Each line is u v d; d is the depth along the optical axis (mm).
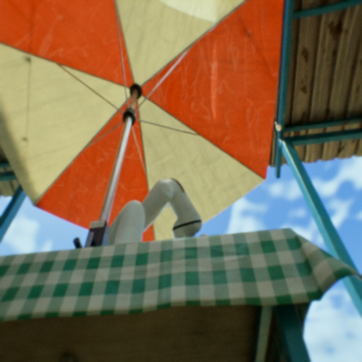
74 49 1763
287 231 529
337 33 2440
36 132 1943
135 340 726
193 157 2122
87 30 1699
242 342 730
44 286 503
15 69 1737
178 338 720
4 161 2991
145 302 460
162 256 522
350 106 2685
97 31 1717
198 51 1757
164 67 1876
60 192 2205
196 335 712
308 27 2399
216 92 1840
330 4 2312
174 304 441
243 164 2056
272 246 506
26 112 1861
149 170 2244
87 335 715
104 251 552
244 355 767
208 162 2112
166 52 1813
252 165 2047
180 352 758
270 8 1501
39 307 471
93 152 2149
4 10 1550
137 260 526
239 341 727
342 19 2386
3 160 3045
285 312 449
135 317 670
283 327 434
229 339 722
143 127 2141
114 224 862
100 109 2035
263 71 1665
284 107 2565
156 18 1658
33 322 685
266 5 1502
